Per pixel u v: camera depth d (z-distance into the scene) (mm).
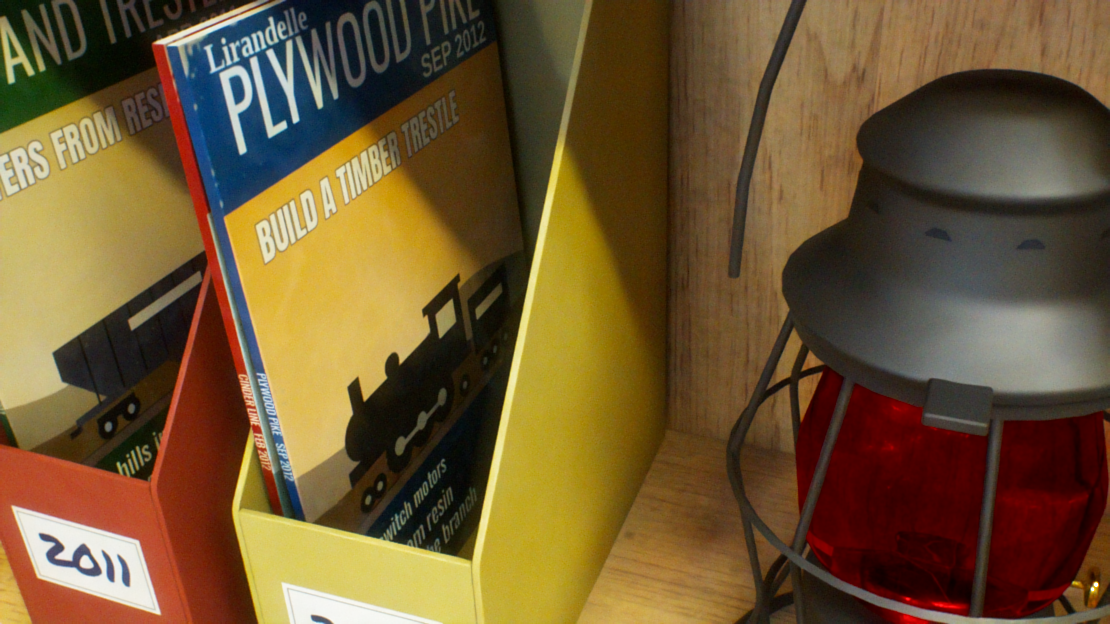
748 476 573
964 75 310
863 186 316
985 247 286
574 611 481
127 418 508
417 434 476
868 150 305
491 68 510
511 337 558
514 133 545
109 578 450
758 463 582
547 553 432
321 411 406
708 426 603
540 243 380
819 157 505
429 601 380
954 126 290
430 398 484
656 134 500
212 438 436
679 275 564
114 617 464
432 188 468
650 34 468
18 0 427
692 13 496
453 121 480
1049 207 277
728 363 578
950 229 289
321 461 409
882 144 303
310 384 398
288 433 388
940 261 293
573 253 411
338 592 396
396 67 433
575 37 509
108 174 480
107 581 451
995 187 278
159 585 439
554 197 383
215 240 354
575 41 510
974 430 272
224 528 453
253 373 380
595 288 444
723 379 584
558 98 528
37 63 438
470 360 517
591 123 410
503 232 538
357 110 410
